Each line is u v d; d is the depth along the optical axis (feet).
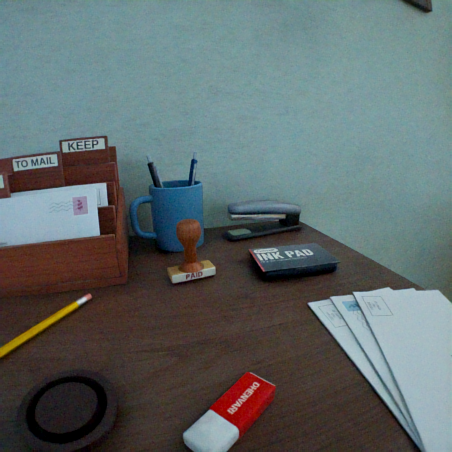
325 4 1.526
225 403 0.471
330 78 1.687
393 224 2.215
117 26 1.270
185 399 0.521
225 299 0.903
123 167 1.502
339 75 1.698
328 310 0.804
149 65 1.383
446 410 0.389
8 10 1.050
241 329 0.749
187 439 0.399
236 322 0.781
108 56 1.307
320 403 0.493
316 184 1.878
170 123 1.506
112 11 1.235
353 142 1.871
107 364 0.610
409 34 1.757
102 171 1.240
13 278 0.864
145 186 1.566
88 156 1.201
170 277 1.000
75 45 1.238
